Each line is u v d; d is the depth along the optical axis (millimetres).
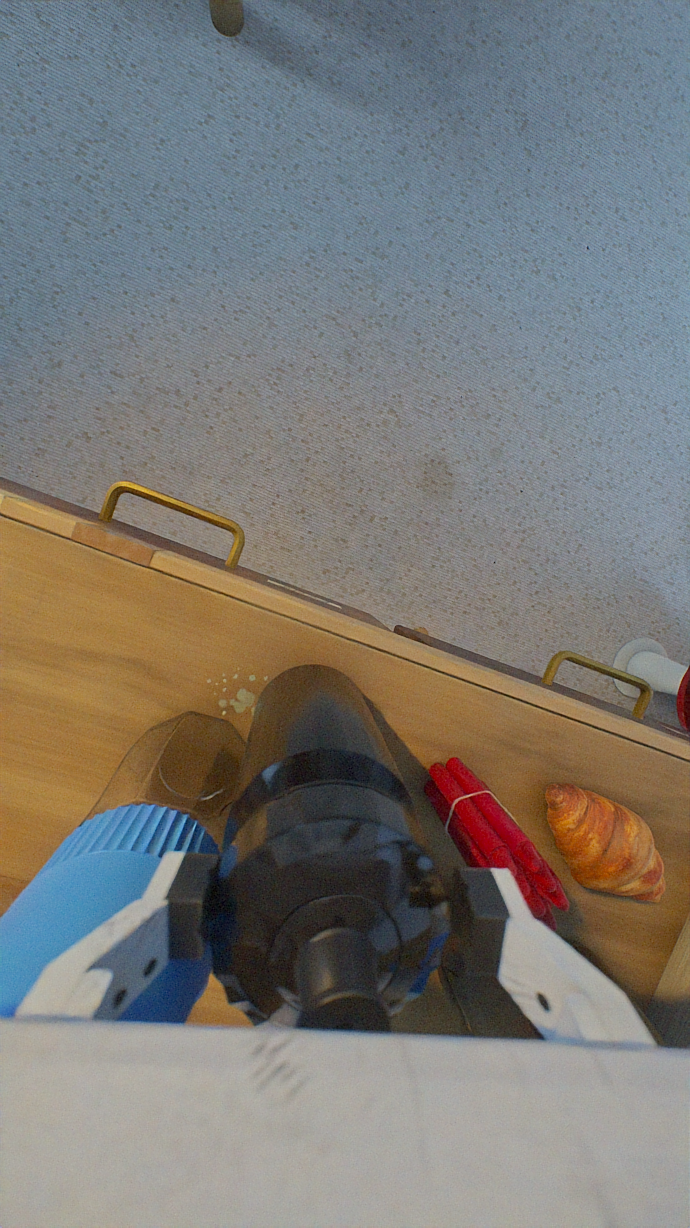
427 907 119
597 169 1121
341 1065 66
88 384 1036
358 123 1042
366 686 290
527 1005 99
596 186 1126
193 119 1000
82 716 270
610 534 1243
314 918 110
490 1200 54
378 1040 71
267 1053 67
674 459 1240
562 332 1159
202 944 106
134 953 95
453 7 1038
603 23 1083
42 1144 56
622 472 1226
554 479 1204
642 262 1163
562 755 314
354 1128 60
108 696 270
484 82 1065
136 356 1042
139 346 1040
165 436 1070
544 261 1132
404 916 116
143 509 1083
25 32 944
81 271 1007
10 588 256
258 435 1096
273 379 1085
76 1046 67
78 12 951
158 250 1021
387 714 294
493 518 1196
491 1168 57
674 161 1143
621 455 1219
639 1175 57
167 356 1050
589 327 1166
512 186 1101
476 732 304
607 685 1298
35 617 260
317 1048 69
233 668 278
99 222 1000
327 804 123
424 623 1207
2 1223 50
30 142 967
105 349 1032
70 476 1054
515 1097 64
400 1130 60
